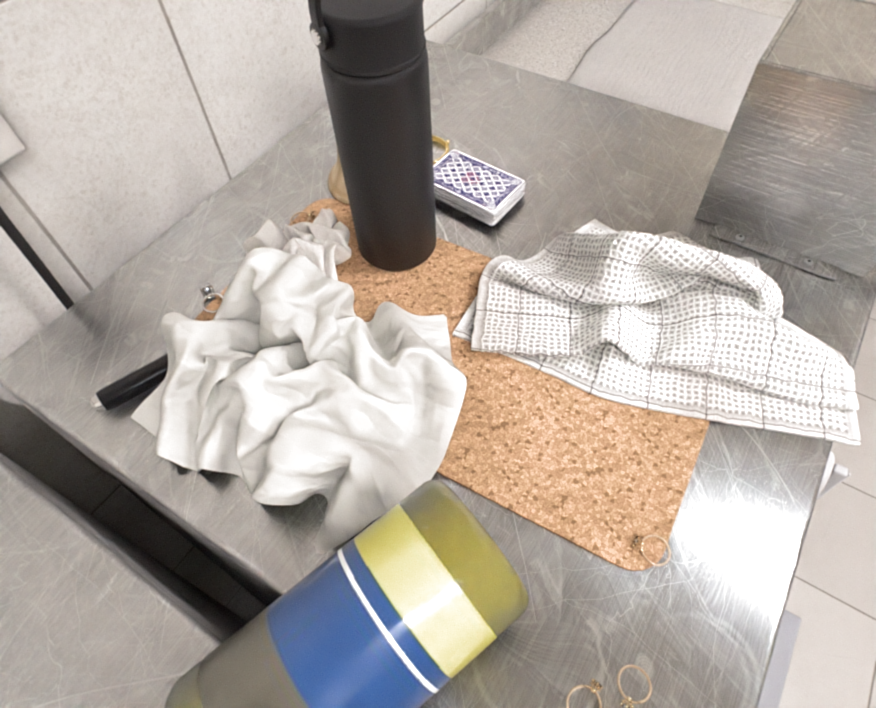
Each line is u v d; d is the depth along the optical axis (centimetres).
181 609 37.4
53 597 37.7
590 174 60.0
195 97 60.6
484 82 70.3
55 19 47.1
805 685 125.8
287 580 37.9
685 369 45.6
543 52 104.1
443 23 92.9
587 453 42.2
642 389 44.7
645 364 45.6
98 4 49.2
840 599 135.3
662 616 36.1
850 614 133.5
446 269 52.7
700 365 44.7
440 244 54.5
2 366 48.2
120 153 56.3
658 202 57.4
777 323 44.2
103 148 54.7
